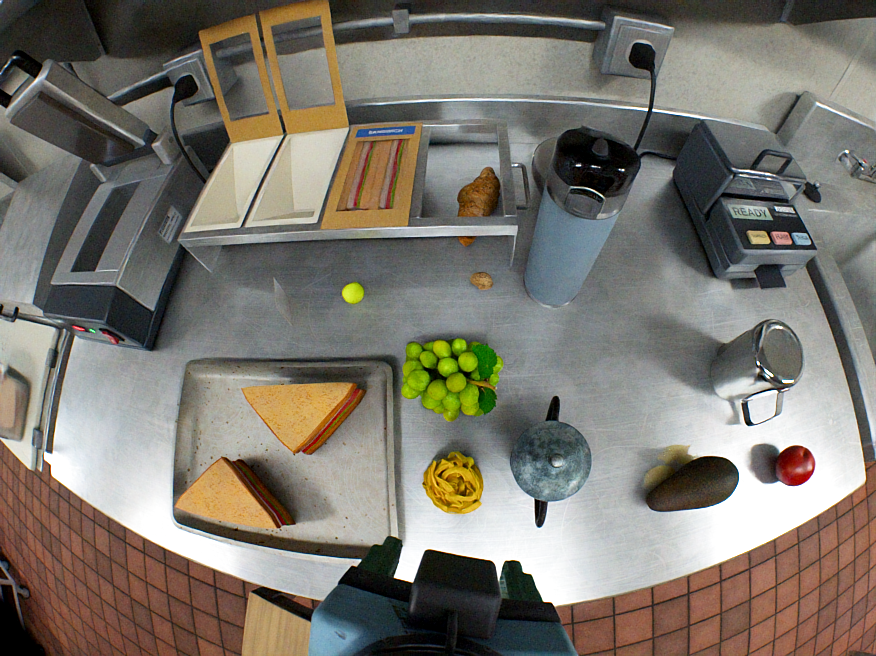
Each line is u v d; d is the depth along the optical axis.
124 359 0.381
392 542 0.173
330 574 0.284
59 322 0.302
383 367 0.399
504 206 0.442
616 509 0.342
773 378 0.318
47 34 0.171
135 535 0.740
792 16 0.393
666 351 0.449
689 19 0.459
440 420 0.394
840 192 0.691
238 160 0.506
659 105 0.625
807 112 0.526
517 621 0.096
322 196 0.438
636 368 0.436
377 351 0.434
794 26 0.422
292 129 0.505
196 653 0.509
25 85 0.138
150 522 0.262
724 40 0.483
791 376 0.316
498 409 0.404
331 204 0.429
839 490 0.319
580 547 0.319
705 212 0.532
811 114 0.520
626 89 0.596
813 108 0.508
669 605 0.831
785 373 0.319
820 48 0.444
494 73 0.568
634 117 0.605
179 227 0.469
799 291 0.509
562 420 0.399
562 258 0.364
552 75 0.574
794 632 0.630
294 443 0.318
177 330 0.422
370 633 0.072
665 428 0.394
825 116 0.517
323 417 0.337
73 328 0.322
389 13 0.455
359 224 0.413
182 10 0.349
